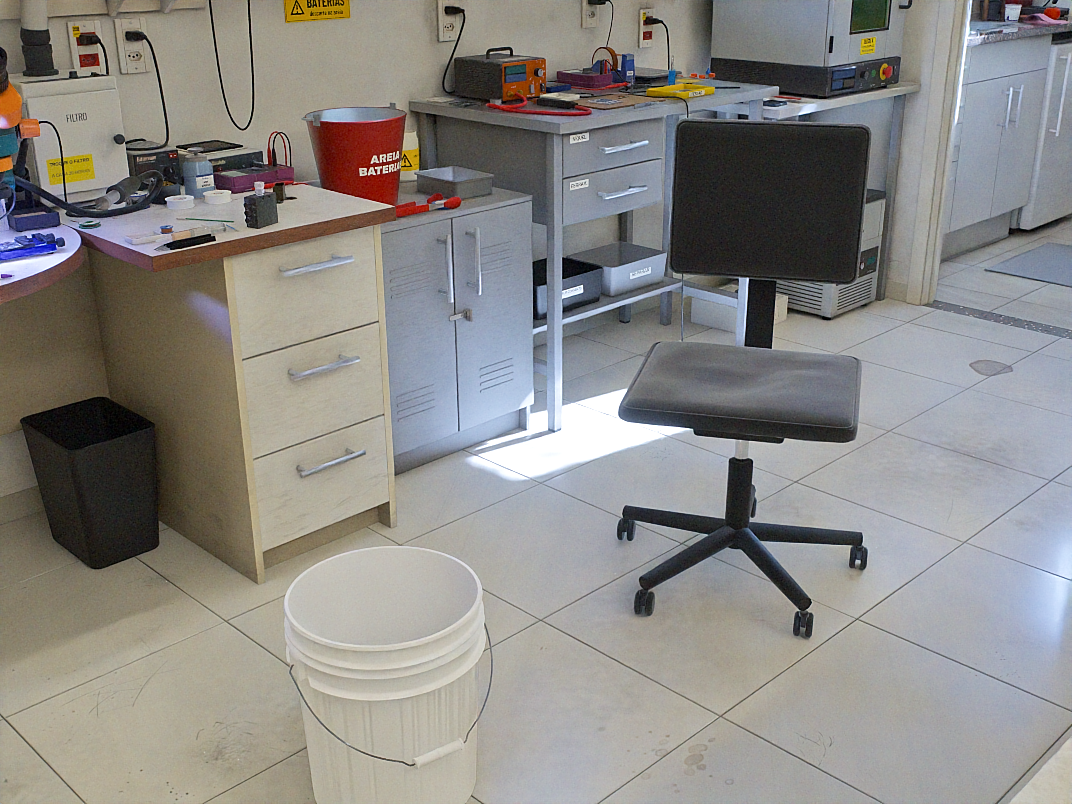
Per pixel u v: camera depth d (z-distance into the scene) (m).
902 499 2.943
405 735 1.802
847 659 2.313
